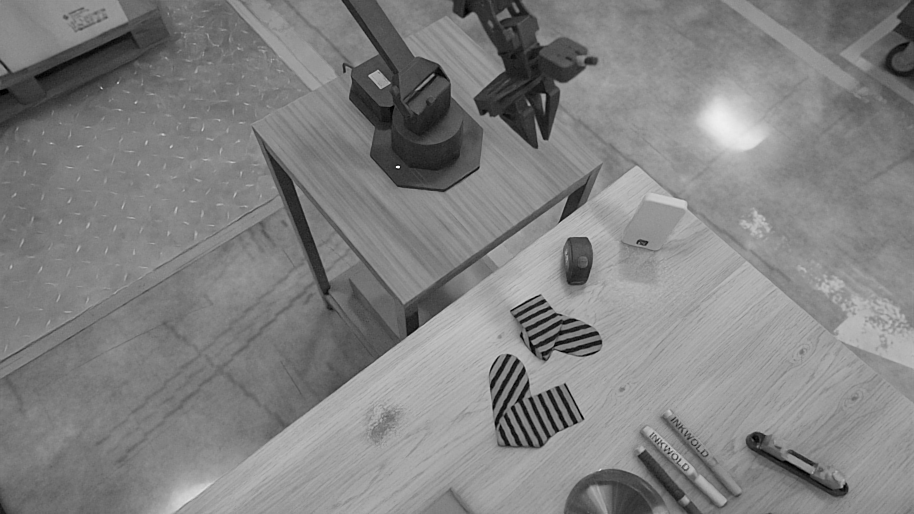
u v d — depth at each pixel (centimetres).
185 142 225.6
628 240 111.4
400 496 93.2
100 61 236.9
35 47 215.2
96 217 211.5
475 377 101.2
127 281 202.3
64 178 217.3
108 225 210.4
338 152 119.6
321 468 94.4
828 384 103.3
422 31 133.4
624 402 100.6
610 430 98.6
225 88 236.6
